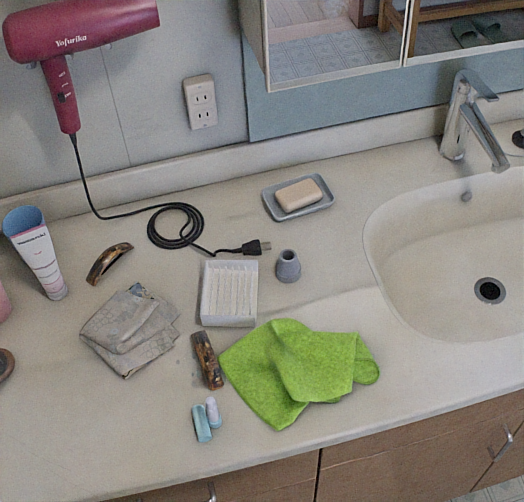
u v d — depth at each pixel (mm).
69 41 839
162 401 980
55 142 1085
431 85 1155
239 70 1057
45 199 1156
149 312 1044
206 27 979
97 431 959
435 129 1240
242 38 996
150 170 1162
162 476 912
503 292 1197
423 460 1174
